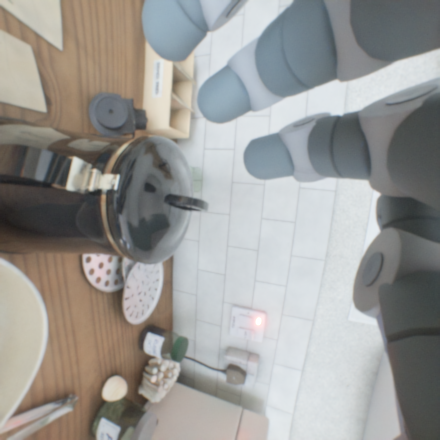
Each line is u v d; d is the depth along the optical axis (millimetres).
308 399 526
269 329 525
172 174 161
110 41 309
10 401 154
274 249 492
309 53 62
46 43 236
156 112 388
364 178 76
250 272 519
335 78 69
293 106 433
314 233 459
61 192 141
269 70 75
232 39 449
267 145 102
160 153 154
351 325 466
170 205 158
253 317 523
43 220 150
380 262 61
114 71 323
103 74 306
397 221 68
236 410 497
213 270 549
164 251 176
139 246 147
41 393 278
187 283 580
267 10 419
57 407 300
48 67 240
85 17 273
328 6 54
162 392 469
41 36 231
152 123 394
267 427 464
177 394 528
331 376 498
